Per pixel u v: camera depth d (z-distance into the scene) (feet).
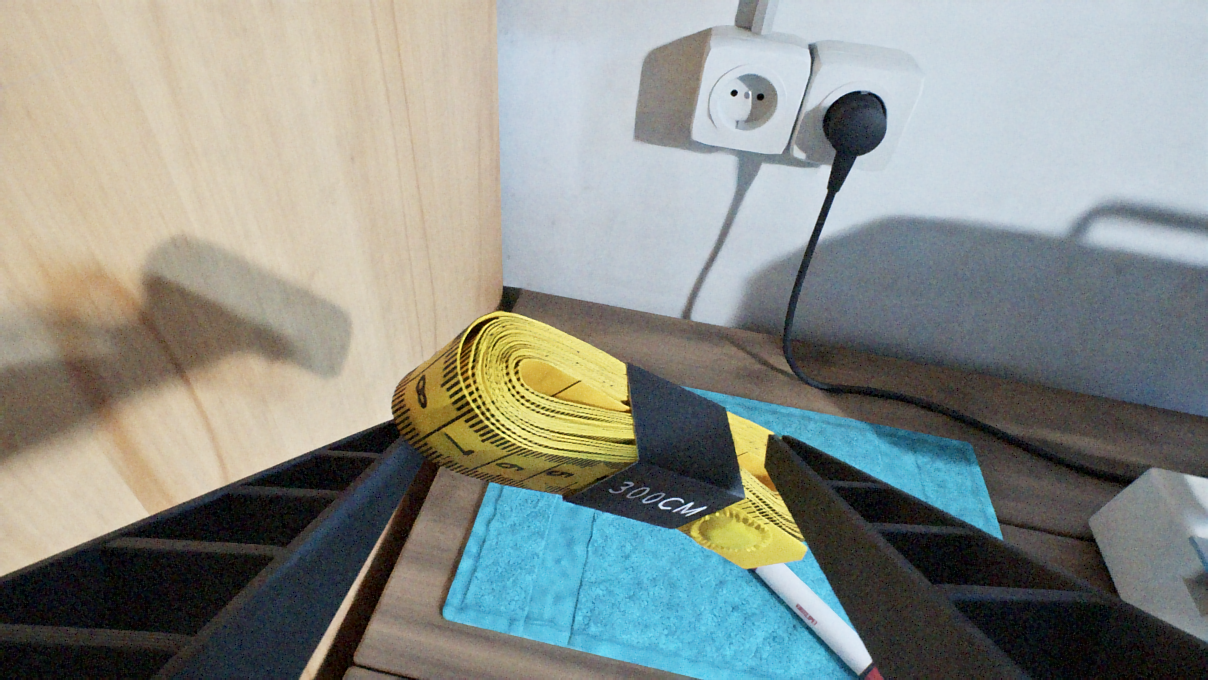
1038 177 1.533
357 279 1.023
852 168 1.458
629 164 1.720
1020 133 1.474
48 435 0.528
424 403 0.305
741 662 1.175
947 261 1.731
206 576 0.212
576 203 1.835
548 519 1.366
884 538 0.265
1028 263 1.689
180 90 0.596
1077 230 1.602
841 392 1.753
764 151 1.466
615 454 0.330
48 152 0.483
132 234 0.573
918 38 1.384
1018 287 1.742
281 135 0.759
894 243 1.725
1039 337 1.837
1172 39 1.296
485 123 1.526
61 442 0.542
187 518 0.242
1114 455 1.661
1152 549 1.264
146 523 0.226
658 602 1.247
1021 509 1.505
